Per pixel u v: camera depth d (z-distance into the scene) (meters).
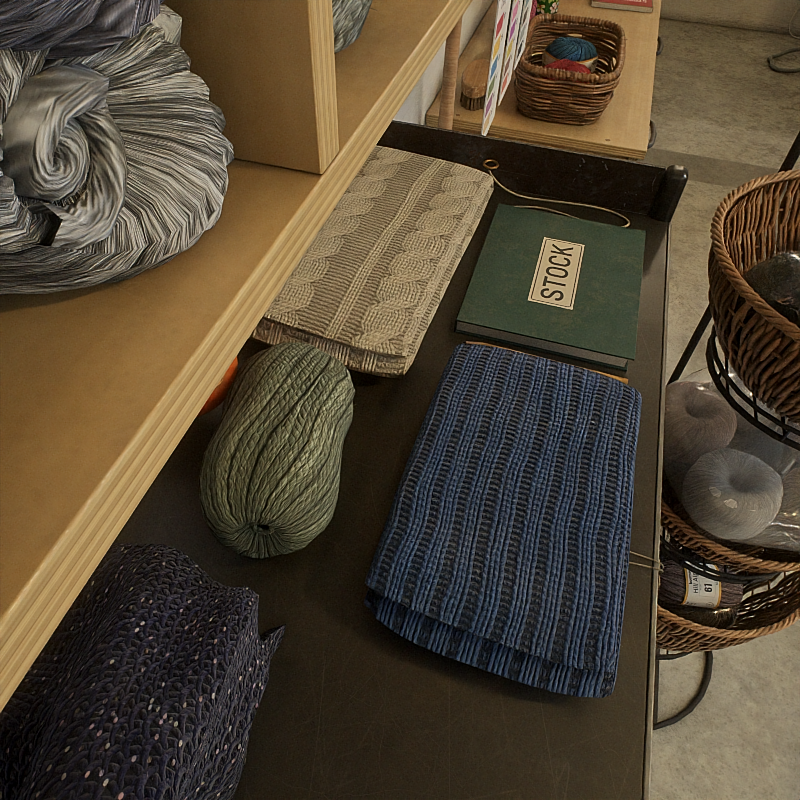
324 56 0.201
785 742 1.282
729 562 0.869
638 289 0.582
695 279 2.243
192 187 0.180
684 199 2.577
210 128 0.181
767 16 3.738
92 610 0.359
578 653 0.347
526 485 0.411
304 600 0.399
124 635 0.312
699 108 3.111
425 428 0.442
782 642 1.414
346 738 0.349
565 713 0.360
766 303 0.601
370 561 0.418
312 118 0.208
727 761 1.258
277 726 0.352
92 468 0.142
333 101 0.217
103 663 0.299
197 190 0.181
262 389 0.406
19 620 0.124
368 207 0.599
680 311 2.130
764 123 3.026
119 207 0.167
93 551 0.142
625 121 1.190
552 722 0.357
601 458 0.426
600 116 1.165
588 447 0.432
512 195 0.707
